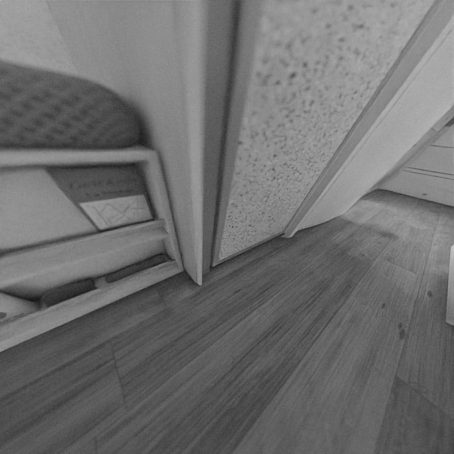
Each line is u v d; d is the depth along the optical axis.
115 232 0.268
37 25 0.335
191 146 0.162
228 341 0.362
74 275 0.379
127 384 0.290
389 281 0.563
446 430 0.277
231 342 0.361
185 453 0.235
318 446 0.251
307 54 0.183
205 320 0.396
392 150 0.525
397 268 0.625
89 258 0.275
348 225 0.898
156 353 0.332
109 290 0.402
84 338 0.343
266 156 0.270
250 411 0.275
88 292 0.346
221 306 0.431
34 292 0.350
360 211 1.089
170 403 0.275
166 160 0.220
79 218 0.293
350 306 0.465
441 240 0.847
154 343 0.346
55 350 0.322
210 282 0.493
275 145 0.263
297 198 0.498
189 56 0.112
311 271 0.570
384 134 0.428
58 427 0.244
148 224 0.297
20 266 0.246
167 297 0.439
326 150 0.379
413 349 0.382
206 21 0.122
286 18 0.147
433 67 0.319
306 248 0.683
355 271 0.590
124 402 0.271
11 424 0.243
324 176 0.485
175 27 0.105
